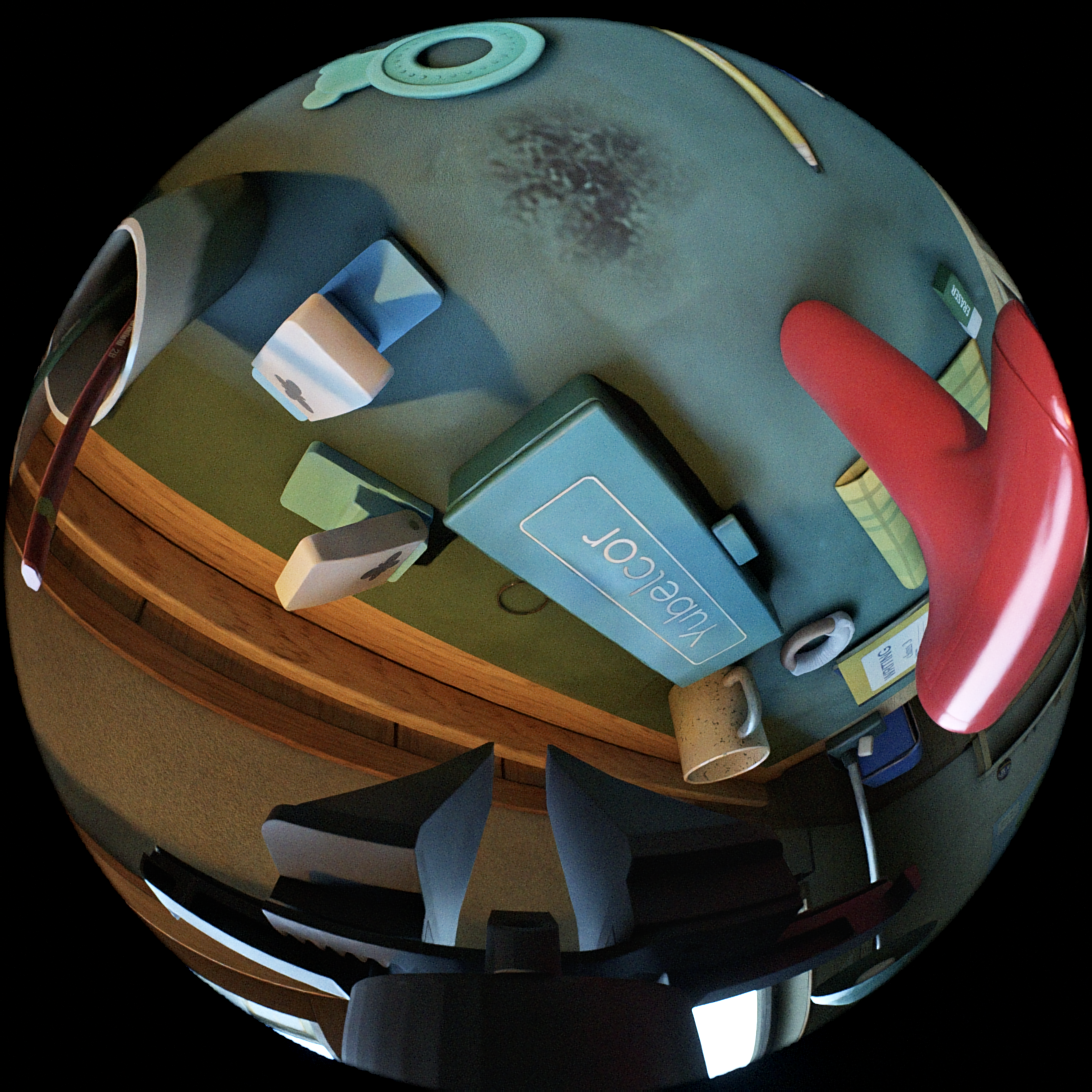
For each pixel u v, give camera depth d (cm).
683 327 20.0
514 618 33.4
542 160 13.9
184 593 24.4
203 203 8.1
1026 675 7.6
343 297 16.4
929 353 20.0
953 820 100.9
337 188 13.4
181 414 19.3
